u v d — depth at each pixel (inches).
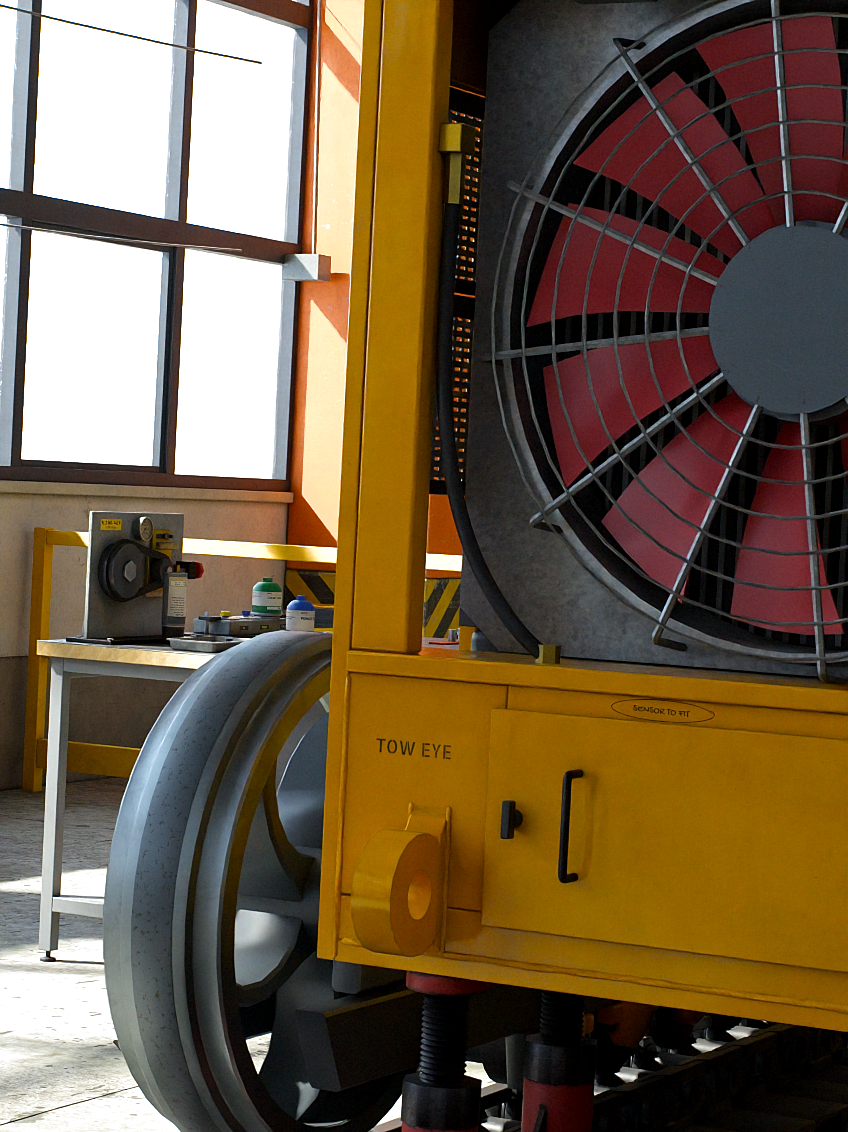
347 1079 175.04
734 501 162.31
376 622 159.19
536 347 158.04
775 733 147.82
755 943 148.23
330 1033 172.85
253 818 175.56
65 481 482.36
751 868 148.33
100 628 312.16
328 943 160.67
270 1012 191.32
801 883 147.05
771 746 147.80
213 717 172.21
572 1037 172.49
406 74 158.24
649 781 151.00
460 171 158.34
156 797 170.12
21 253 468.09
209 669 176.51
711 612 162.98
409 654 158.30
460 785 156.76
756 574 155.74
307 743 186.32
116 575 310.64
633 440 155.32
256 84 550.71
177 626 314.64
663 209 164.31
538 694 154.54
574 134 159.03
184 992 168.02
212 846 168.32
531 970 154.77
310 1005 184.67
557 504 157.42
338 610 160.33
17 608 473.45
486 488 165.02
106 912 170.97
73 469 484.25
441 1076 158.77
